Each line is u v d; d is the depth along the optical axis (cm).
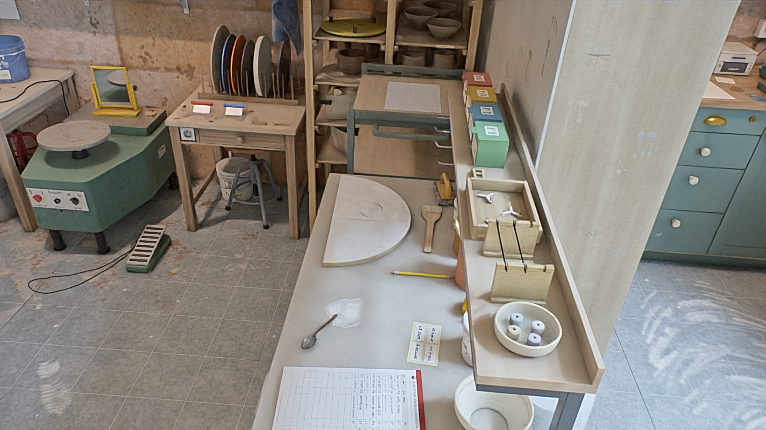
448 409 112.8
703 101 238.3
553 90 127.0
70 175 255.9
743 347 244.2
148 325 237.8
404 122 193.5
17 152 308.0
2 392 206.5
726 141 249.5
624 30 119.0
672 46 120.2
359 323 132.1
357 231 161.6
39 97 288.4
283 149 266.8
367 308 136.6
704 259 292.8
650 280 280.4
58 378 212.7
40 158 267.9
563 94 127.4
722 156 253.5
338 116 263.8
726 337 248.8
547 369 79.8
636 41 120.1
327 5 279.6
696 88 124.8
